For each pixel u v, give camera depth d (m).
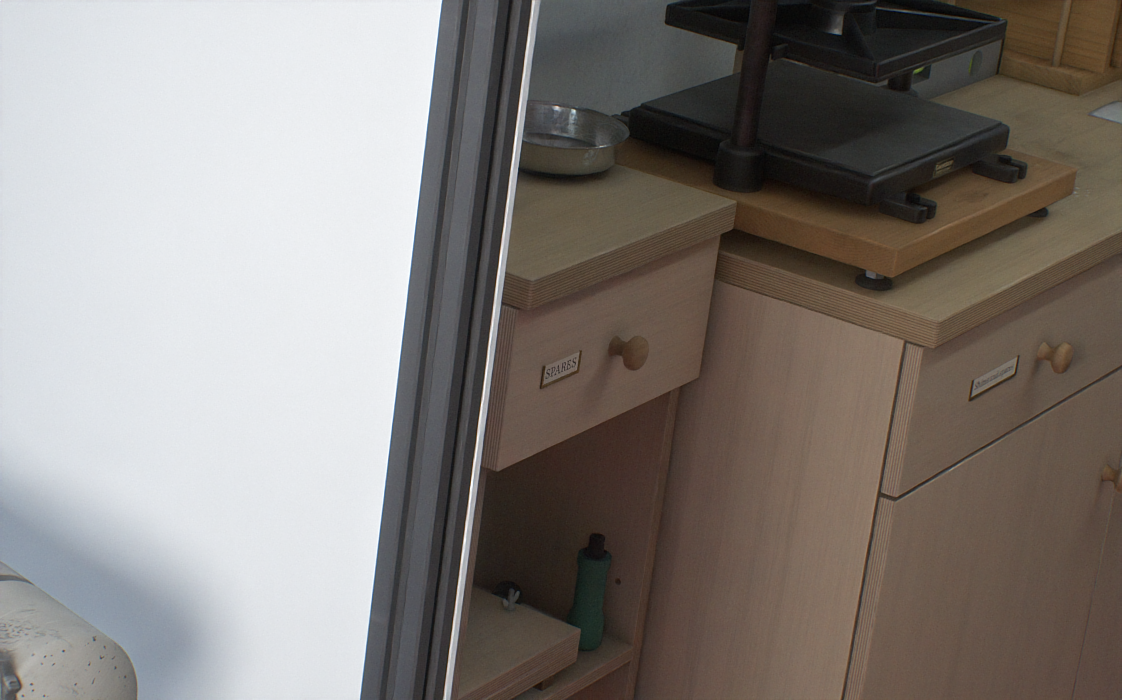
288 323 1.548
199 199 1.561
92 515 1.649
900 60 3.076
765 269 3.070
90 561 1.658
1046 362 3.292
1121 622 3.765
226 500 1.596
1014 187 3.242
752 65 3.072
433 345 1.473
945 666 3.301
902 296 3.033
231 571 1.605
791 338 3.072
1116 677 3.811
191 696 1.640
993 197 3.199
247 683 1.616
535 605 3.270
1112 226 3.338
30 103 1.608
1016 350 3.209
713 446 3.148
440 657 1.532
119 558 1.646
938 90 3.734
